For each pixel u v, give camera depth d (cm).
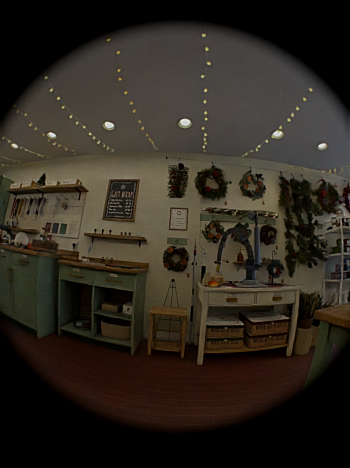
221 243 182.2
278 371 105.6
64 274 158.5
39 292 134.5
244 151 219.3
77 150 229.4
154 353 150.1
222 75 115.0
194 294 196.4
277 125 161.6
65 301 163.3
